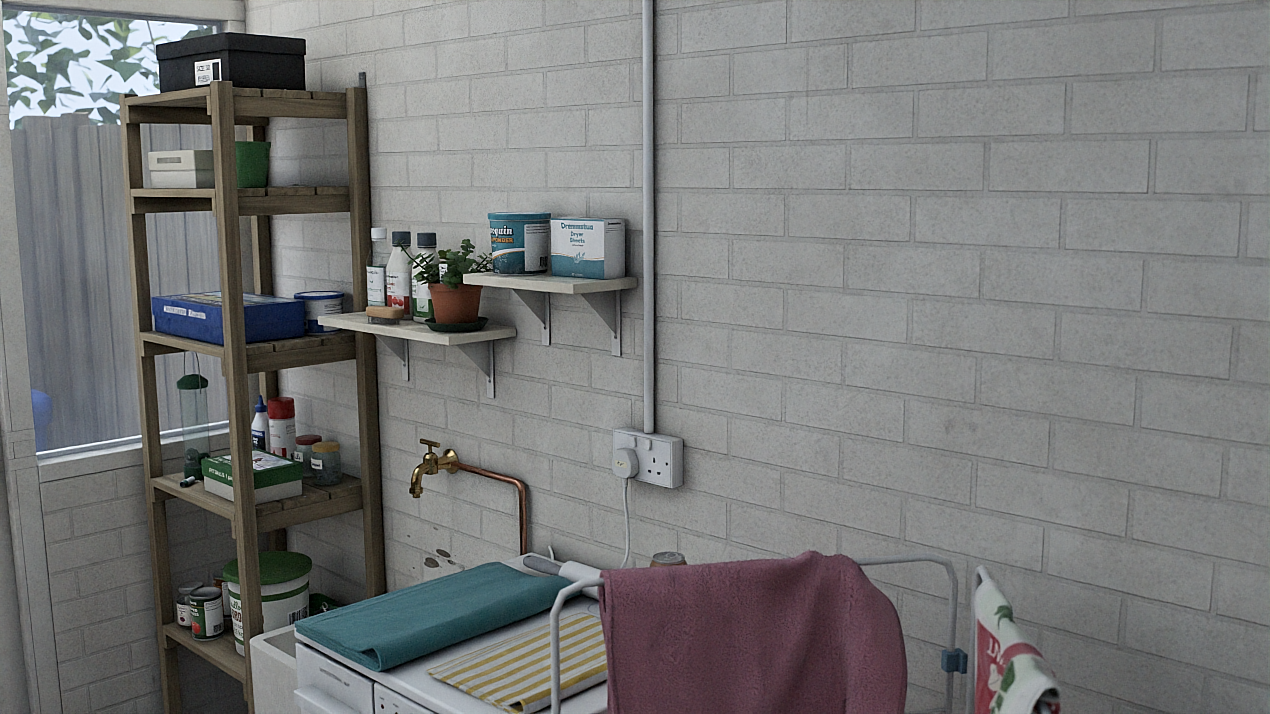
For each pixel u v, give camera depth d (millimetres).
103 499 2744
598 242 2002
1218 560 1407
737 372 1912
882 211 1686
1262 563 1371
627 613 1488
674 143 1950
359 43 2561
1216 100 1348
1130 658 1499
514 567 2215
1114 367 1472
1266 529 1363
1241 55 1323
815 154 1755
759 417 1890
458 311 2228
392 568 2710
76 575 2713
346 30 2591
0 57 2477
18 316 2563
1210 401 1393
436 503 2554
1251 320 1350
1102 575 1514
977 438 1620
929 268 1643
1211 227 1369
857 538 1782
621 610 1485
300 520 2585
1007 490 1597
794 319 1819
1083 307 1492
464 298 2225
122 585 2799
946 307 1631
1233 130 1339
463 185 2359
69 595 2705
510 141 2242
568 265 2056
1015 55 1516
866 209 1704
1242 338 1359
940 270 1631
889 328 1700
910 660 1739
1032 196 1523
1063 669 1567
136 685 2849
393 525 2686
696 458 1998
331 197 2559
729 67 1850
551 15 2122
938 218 1624
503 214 2069
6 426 2568
